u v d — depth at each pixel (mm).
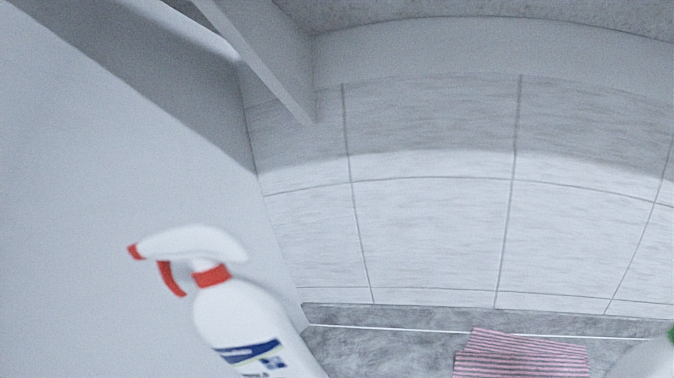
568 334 394
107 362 96
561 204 244
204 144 131
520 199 246
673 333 119
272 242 292
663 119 137
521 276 330
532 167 213
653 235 254
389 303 384
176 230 97
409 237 295
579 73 120
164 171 109
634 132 158
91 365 83
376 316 392
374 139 195
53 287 58
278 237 295
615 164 194
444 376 313
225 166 168
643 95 123
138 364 123
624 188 214
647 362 128
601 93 132
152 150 89
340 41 99
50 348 58
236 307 143
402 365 330
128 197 90
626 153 180
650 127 149
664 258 276
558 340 388
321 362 328
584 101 143
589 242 278
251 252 257
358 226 284
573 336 395
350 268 336
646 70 101
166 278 117
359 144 199
